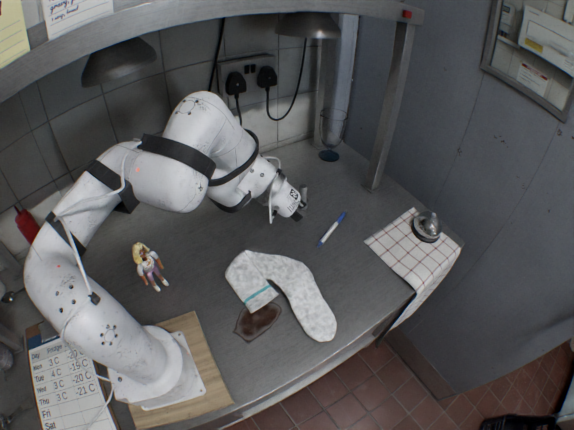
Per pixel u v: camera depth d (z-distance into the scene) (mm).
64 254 251
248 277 531
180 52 515
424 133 699
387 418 990
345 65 772
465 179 633
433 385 1021
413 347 1092
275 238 620
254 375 410
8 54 117
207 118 307
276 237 622
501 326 624
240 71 596
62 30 148
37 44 138
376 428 958
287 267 557
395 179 877
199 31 504
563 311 398
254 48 609
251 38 585
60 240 249
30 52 133
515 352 571
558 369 913
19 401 250
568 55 598
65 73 373
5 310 392
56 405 282
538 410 769
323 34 423
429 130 679
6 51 113
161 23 210
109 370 311
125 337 233
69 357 368
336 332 469
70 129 461
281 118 764
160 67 513
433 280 586
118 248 580
